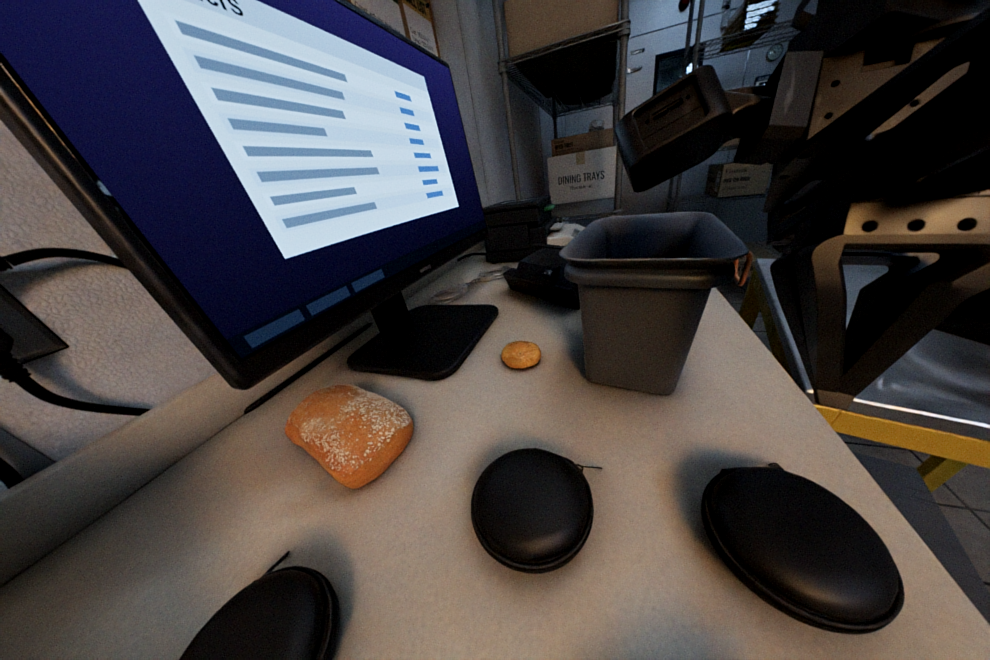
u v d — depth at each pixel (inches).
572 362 12.79
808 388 9.70
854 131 3.46
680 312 7.85
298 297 8.54
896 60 3.55
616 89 59.12
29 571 7.58
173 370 11.68
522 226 27.17
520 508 6.11
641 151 5.00
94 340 9.57
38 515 7.83
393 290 12.50
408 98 13.23
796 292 4.85
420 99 14.10
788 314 5.22
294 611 5.01
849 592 4.01
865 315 4.44
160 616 6.21
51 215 8.54
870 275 16.31
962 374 8.92
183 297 6.08
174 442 10.81
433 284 27.38
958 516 25.72
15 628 6.29
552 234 28.20
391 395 12.77
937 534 16.50
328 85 9.31
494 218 27.64
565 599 5.56
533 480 6.65
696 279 6.82
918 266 4.05
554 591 5.71
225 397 12.45
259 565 7.00
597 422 9.55
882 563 4.21
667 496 7.01
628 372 10.07
